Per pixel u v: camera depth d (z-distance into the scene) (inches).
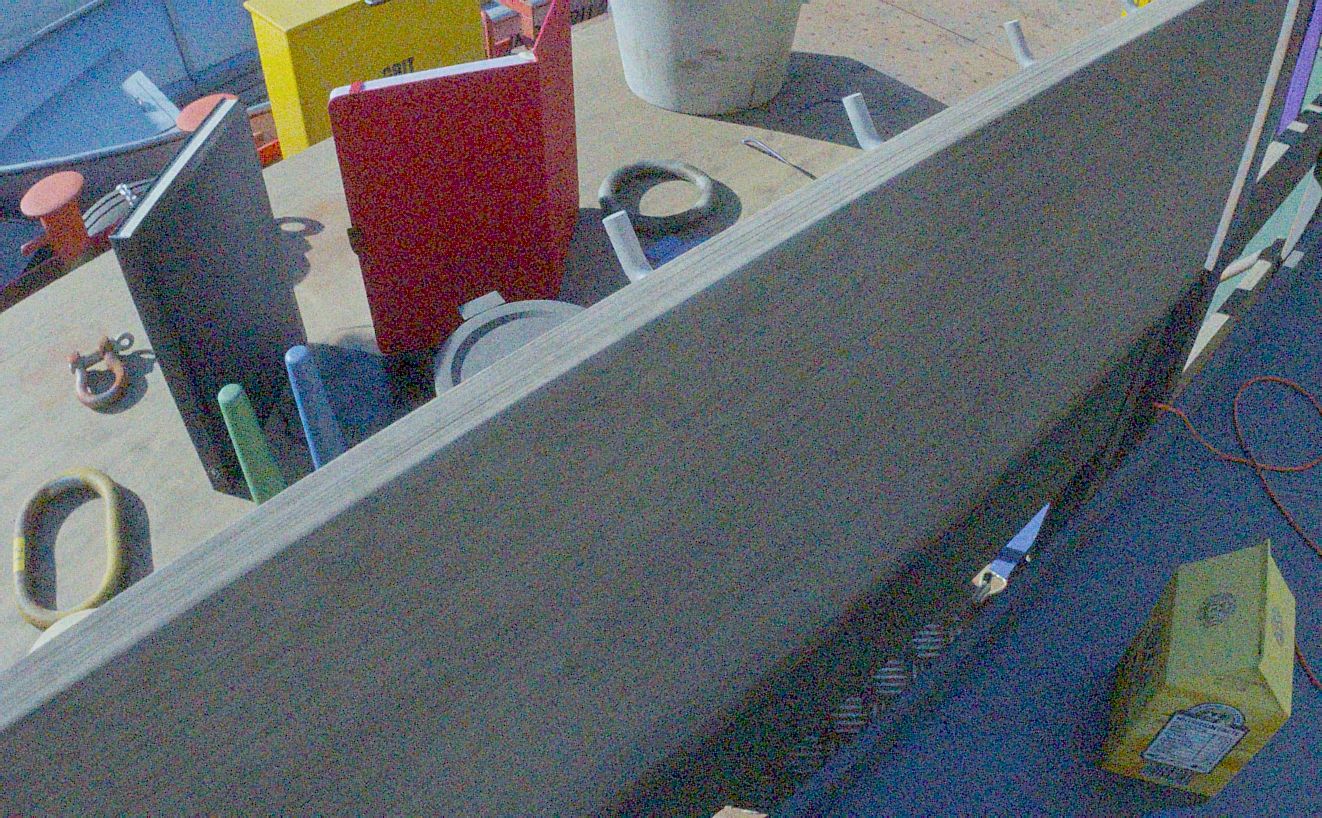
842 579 22.46
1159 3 19.86
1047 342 23.89
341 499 10.70
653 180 35.15
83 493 25.79
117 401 28.21
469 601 13.03
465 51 94.56
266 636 10.68
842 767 20.84
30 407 28.06
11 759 8.75
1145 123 21.17
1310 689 22.93
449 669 13.57
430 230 26.84
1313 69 55.90
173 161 22.05
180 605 9.72
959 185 16.18
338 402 28.10
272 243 26.73
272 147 97.32
